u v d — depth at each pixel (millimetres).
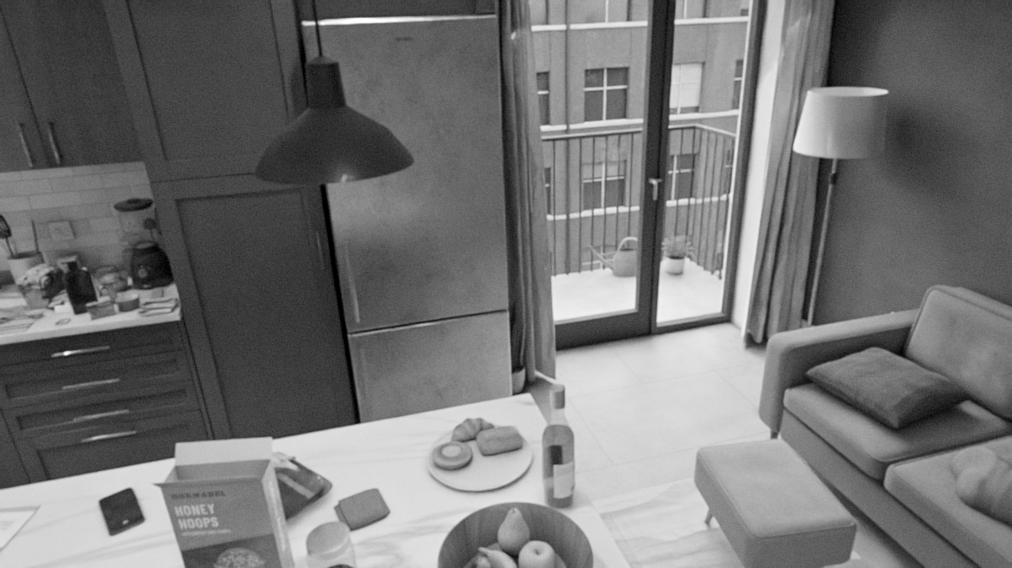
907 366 2614
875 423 2481
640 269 3961
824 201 3664
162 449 2765
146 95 2259
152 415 2690
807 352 2762
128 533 1427
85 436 2646
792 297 3940
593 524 1401
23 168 2447
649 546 2507
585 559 1237
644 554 2471
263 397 2801
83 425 2627
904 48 3028
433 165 2512
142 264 2709
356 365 2737
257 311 2655
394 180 2492
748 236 3971
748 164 3874
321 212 2569
